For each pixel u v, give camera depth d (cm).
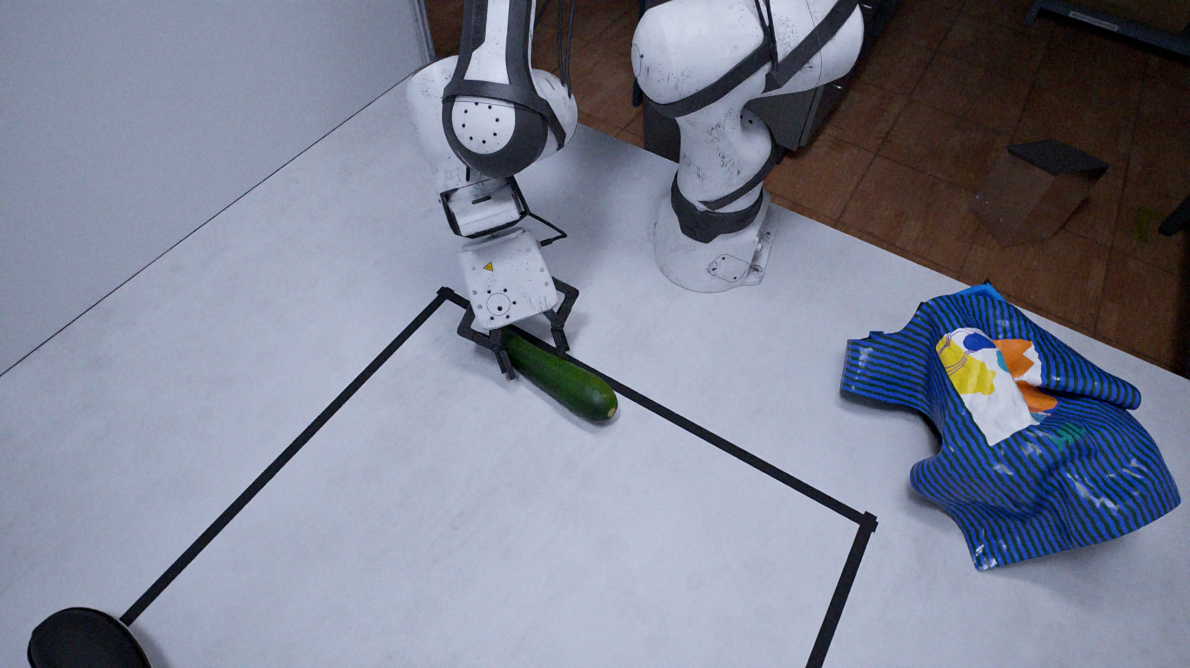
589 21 267.1
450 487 74.1
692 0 63.7
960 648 66.6
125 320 85.0
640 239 97.8
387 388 81.1
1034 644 67.1
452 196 70.9
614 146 110.0
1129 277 198.2
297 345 84.1
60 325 83.3
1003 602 69.4
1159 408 84.8
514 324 87.7
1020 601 69.6
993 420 65.4
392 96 115.2
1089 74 263.9
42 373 79.8
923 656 66.0
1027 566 71.8
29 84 68.9
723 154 74.1
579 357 85.1
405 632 65.0
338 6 99.1
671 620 66.9
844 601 68.8
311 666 62.8
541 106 59.3
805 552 71.7
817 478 76.8
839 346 88.1
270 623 64.8
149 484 72.4
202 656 62.7
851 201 211.6
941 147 230.4
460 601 67.0
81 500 70.9
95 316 85.1
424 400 80.3
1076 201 191.5
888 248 200.1
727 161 75.0
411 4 111.0
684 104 66.9
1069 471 64.0
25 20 66.1
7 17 64.6
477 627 65.6
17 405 77.1
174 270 90.2
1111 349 90.1
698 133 72.2
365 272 91.6
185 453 74.8
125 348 82.5
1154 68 269.8
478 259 74.2
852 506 75.0
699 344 87.2
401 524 71.3
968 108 245.1
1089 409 66.8
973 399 67.1
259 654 63.1
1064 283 195.3
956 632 67.5
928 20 281.8
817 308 91.8
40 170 73.5
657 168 107.3
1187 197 201.0
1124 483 62.4
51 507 70.3
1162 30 264.2
